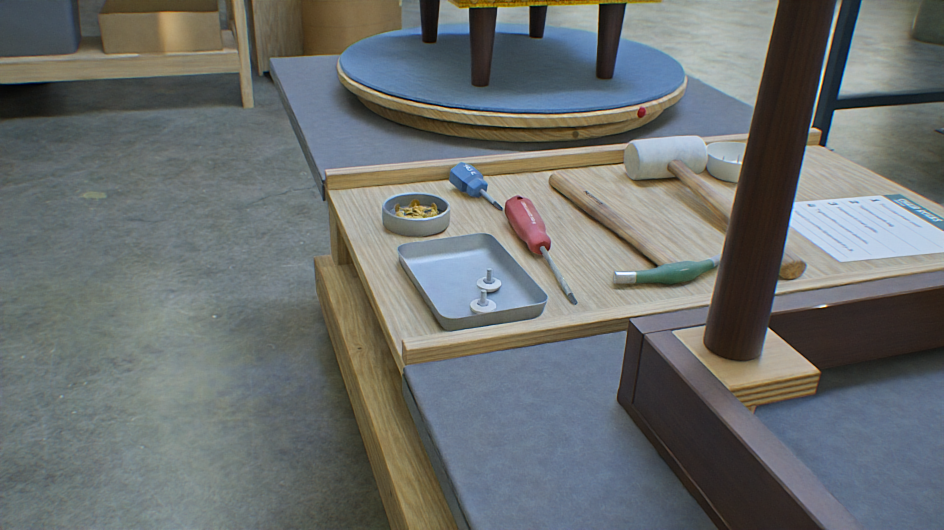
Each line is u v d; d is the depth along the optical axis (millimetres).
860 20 5073
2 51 2839
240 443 1440
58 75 2875
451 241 890
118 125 2912
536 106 1174
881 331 691
